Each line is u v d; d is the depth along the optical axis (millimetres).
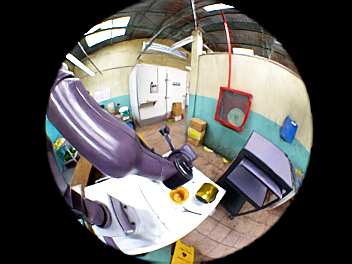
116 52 1694
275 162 227
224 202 626
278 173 144
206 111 1719
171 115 3406
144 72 1910
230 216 453
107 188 272
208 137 1899
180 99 3347
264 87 581
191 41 1035
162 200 314
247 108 860
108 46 1073
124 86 3176
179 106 3169
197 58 1262
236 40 1312
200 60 1276
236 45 1711
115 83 2728
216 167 1402
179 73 2752
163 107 3051
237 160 466
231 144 1441
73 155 615
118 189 297
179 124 3099
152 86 2285
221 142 1637
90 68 1137
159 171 82
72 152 638
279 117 488
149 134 2379
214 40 2176
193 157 206
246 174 556
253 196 305
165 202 305
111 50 1397
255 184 408
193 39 973
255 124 934
